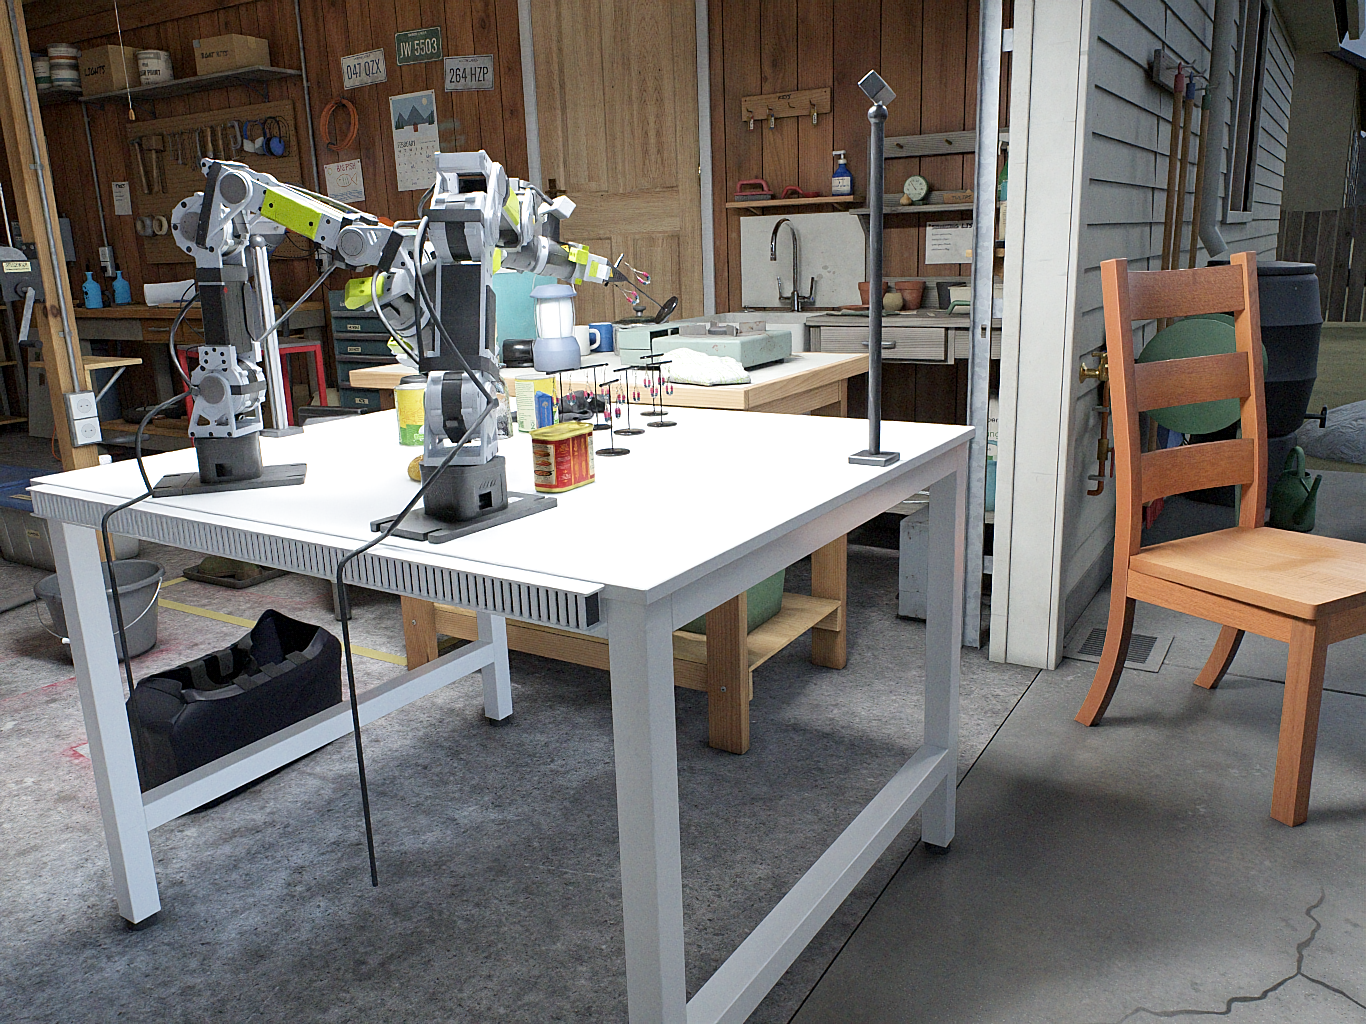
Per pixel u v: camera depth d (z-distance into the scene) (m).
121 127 6.339
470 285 1.345
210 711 2.251
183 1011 1.679
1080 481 3.095
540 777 2.378
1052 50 2.517
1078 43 2.485
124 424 6.144
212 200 1.471
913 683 2.803
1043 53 2.529
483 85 4.867
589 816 2.208
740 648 2.384
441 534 1.241
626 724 1.121
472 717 2.695
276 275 5.907
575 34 4.560
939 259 3.945
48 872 2.076
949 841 2.028
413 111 5.122
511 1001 1.675
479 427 1.310
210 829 2.211
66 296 3.670
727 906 1.894
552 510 1.378
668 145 4.446
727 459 1.659
